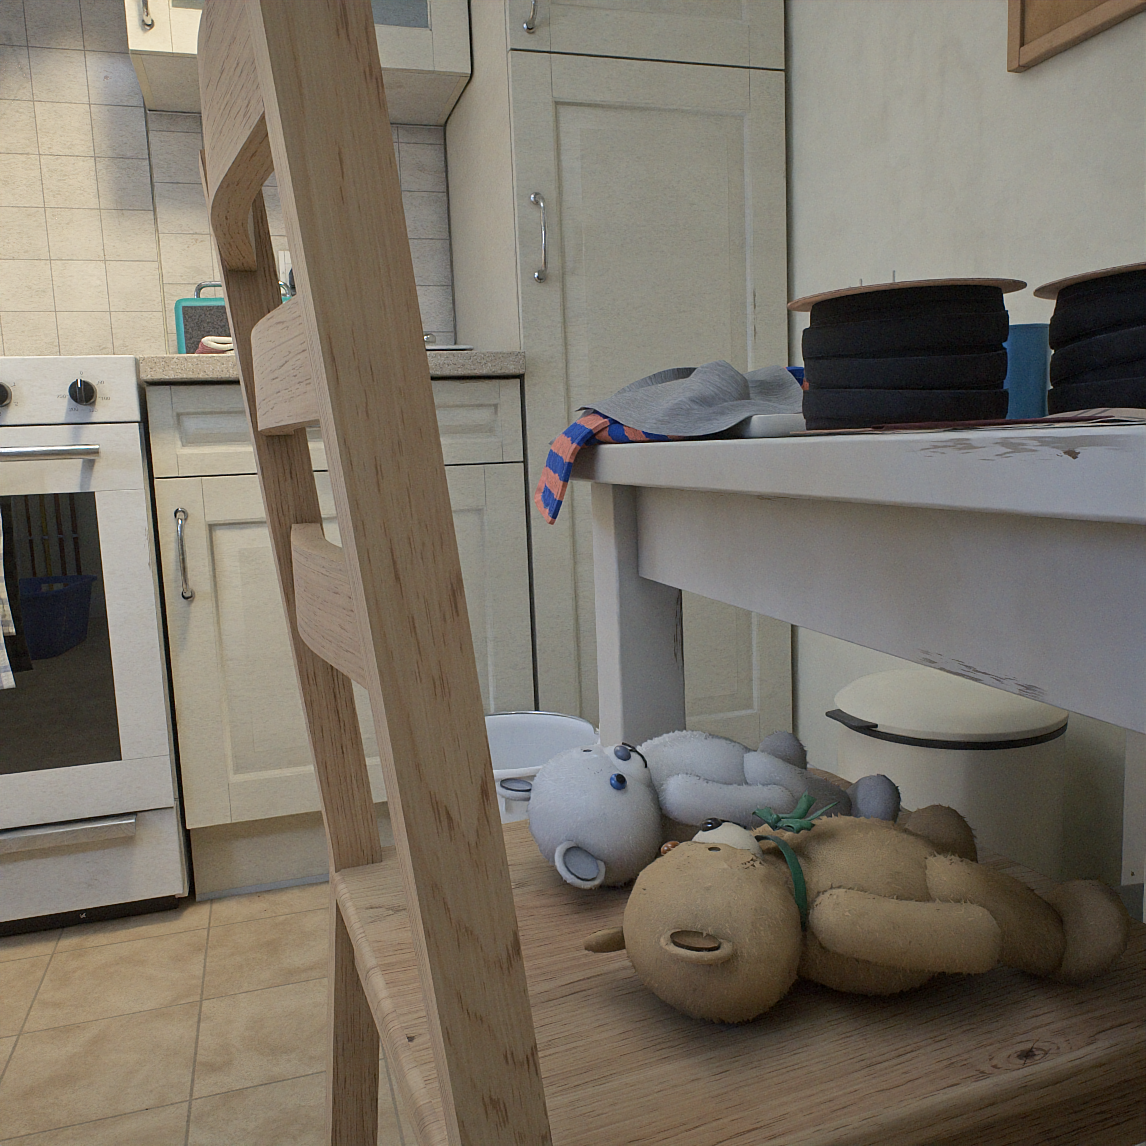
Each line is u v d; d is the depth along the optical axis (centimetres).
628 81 171.3
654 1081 46.7
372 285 32.4
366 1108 74.6
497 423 171.7
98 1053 128.6
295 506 68.1
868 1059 47.7
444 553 34.2
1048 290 55.4
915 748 113.4
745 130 179.1
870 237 162.3
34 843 152.6
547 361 172.6
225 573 161.5
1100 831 125.8
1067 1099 49.5
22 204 196.4
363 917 64.4
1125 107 114.2
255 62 33.5
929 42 145.1
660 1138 42.9
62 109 196.6
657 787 68.2
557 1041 50.2
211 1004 139.1
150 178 202.5
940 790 112.7
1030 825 113.1
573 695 181.0
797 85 179.7
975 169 138.1
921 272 150.8
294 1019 134.6
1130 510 30.7
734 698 191.2
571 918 63.1
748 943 47.5
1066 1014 50.7
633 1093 45.9
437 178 219.1
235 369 154.2
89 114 198.0
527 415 172.7
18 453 142.7
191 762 162.7
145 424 159.6
